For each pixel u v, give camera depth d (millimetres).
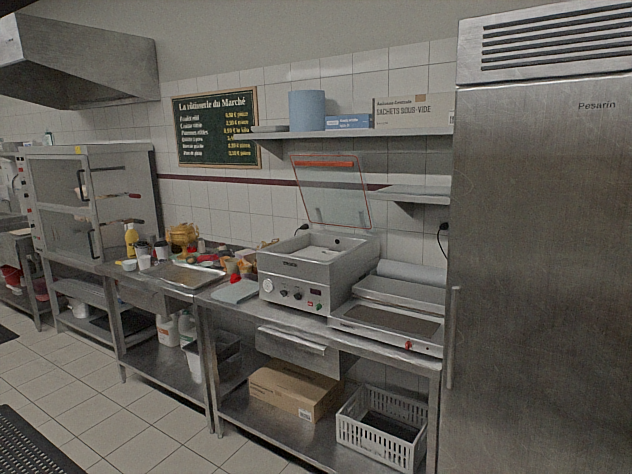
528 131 1039
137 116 3135
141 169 3001
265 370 2429
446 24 1761
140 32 2915
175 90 2823
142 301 2403
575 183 1006
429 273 1857
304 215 2422
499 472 1295
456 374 1296
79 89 3444
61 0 3393
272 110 2384
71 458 2208
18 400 2719
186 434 2357
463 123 1124
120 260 2664
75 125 3689
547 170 1034
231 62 2495
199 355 2236
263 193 2570
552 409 1158
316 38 2131
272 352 1851
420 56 1841
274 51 2298
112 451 2248
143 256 2560
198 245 2830
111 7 3038
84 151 2681
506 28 1020
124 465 2149
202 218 2964
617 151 946
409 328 1534
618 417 1067
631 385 1034
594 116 955
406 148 1974
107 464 2159
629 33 889
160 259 2623
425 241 2024
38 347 3411
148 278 2374
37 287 4170
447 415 1356
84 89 3400
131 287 2377
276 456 2175
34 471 2120
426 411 2192
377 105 1733
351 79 2057
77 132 3696
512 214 1104
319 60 2136
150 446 2275
